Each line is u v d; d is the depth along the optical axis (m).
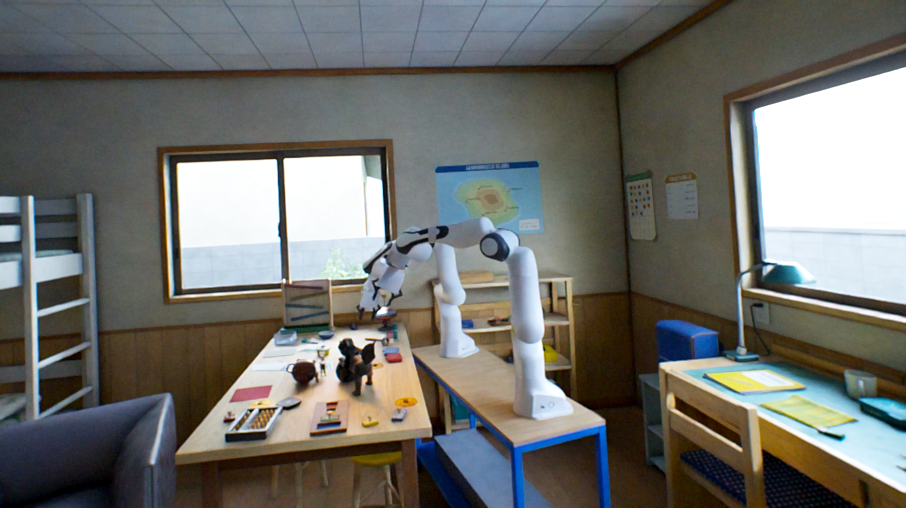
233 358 2.951
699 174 2.519
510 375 2.095
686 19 2.529
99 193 2.889
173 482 1.896
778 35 2.001
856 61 1.701
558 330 3.180
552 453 2.674
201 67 2.902
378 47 2.725
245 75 2.993
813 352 1.911
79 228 2.801
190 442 1.512
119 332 2.873
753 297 2.186
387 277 2.008
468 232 1.806
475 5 2.233
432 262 3.123
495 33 2.602
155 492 1.448
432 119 3.152
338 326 3.035
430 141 3.146
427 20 2.379
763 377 1.775
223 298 2.949
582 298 3.237
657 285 2.951
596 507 2.179
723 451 1.486
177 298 2.916
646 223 3.029
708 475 1.613
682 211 2.672
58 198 2.861
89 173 2.886
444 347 2.432
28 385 2.293
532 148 3.229
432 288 3.118
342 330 2.925
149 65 2.818
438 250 2.440
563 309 3.218
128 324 2.887
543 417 1.639
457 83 3.180
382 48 2.745
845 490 1.254
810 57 1.864
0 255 2.253
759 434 1.515
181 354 2.915
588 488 2.327
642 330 3.140
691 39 2.529
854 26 1.700
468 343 2.469
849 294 1.826
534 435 1.527
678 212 2.708
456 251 3.145
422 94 3.149
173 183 3.007
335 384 1.975
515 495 1.491
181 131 2.958
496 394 1.887
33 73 2.846
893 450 1.280
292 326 2.926
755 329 2.110
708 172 2.450
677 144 2.689
